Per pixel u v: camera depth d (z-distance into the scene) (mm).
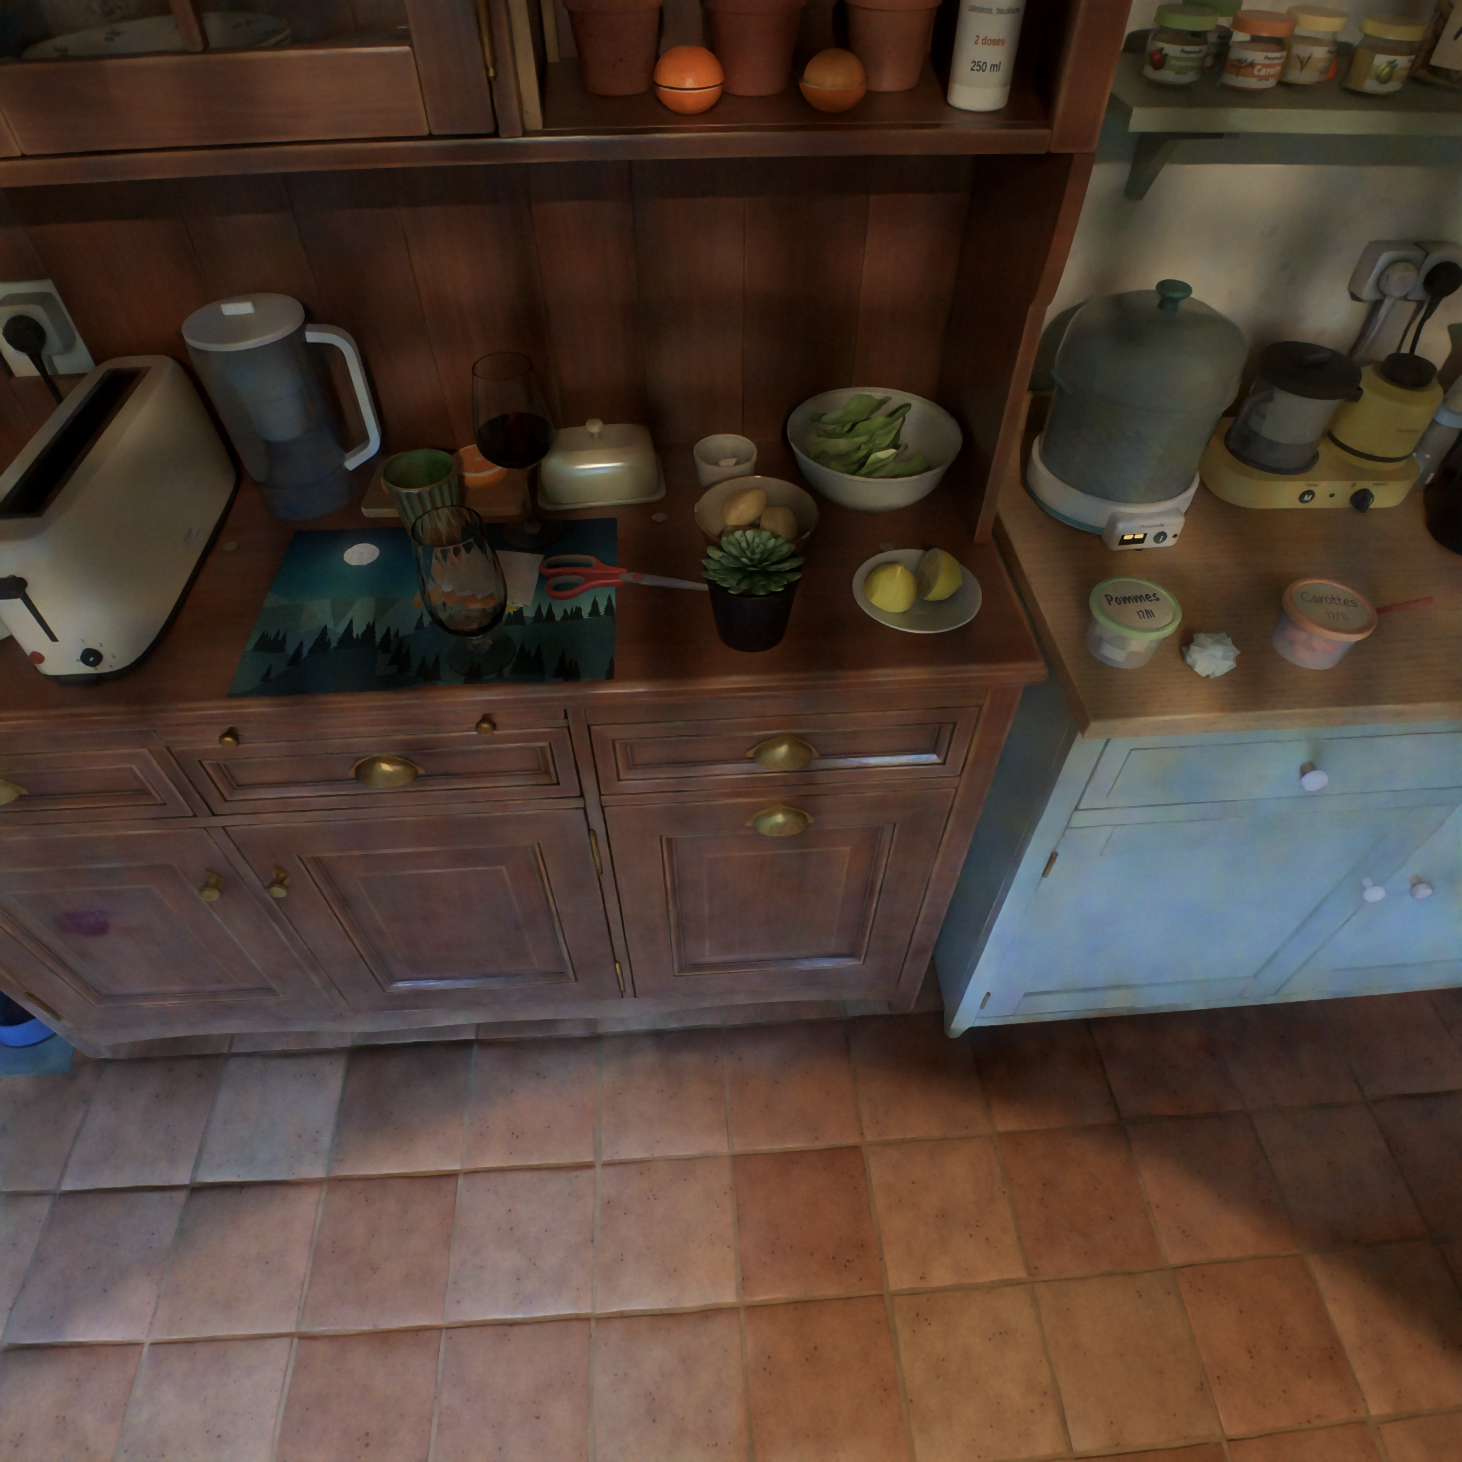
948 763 1137
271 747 1031
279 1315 1356
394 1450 1249
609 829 1192
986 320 1047
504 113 744
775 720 1055
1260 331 1266
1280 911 1353
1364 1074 1601
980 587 1090
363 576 1097
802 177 1048
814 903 1372
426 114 743
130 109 719
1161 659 1009
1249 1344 1331
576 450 1163
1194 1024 1666
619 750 1078
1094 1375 1308
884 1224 1447
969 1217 1453
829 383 1243
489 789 1115
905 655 1012
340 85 720
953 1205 1465
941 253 1122
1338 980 1542
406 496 1055
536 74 747
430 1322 1355
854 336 1196
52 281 1069
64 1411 1270
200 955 1369
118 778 1069
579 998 1550
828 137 774
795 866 1293
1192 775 1059
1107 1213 1455
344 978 1445
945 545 1144
